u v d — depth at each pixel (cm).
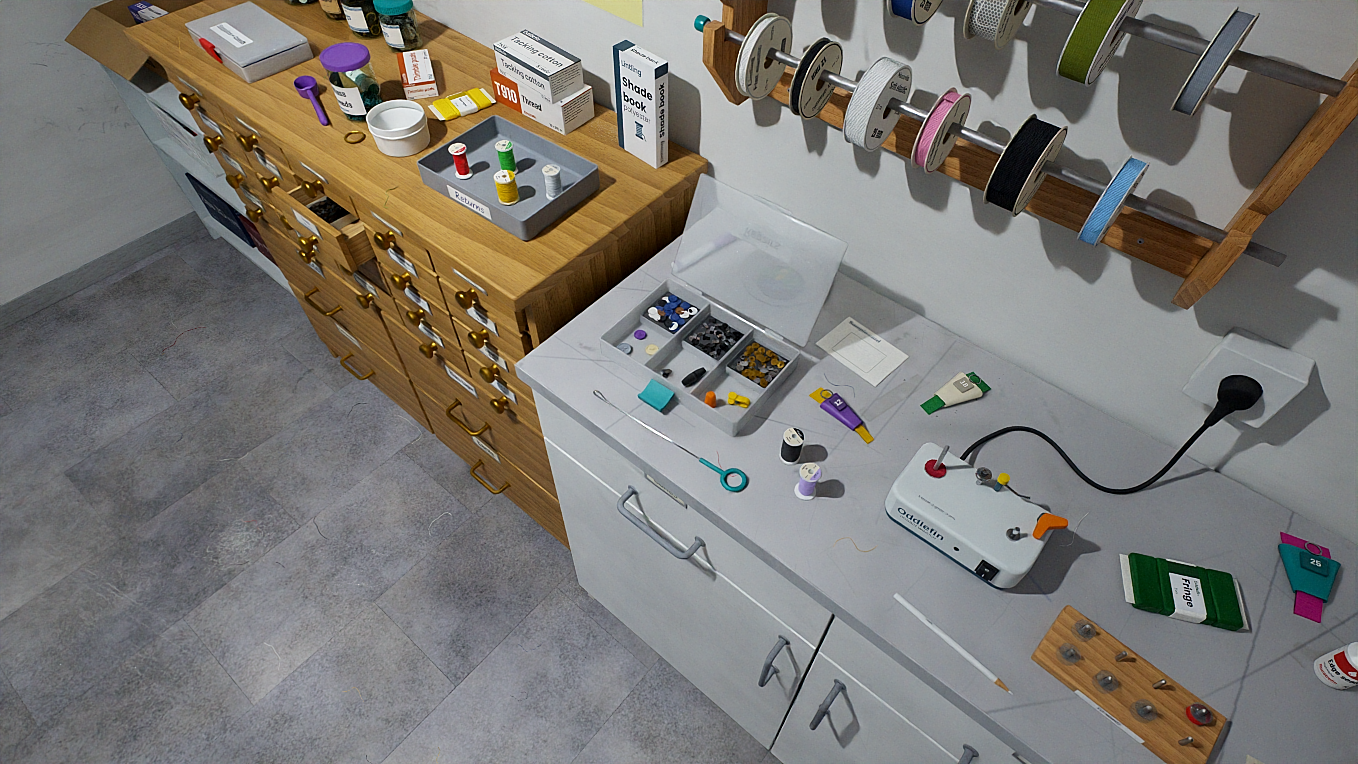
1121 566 86.5
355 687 164.4
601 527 130.3
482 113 128.9
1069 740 75.8
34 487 194.5
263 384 216.0
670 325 107.8
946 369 105.7
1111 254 88.2
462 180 116.9
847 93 97.4
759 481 93.9
